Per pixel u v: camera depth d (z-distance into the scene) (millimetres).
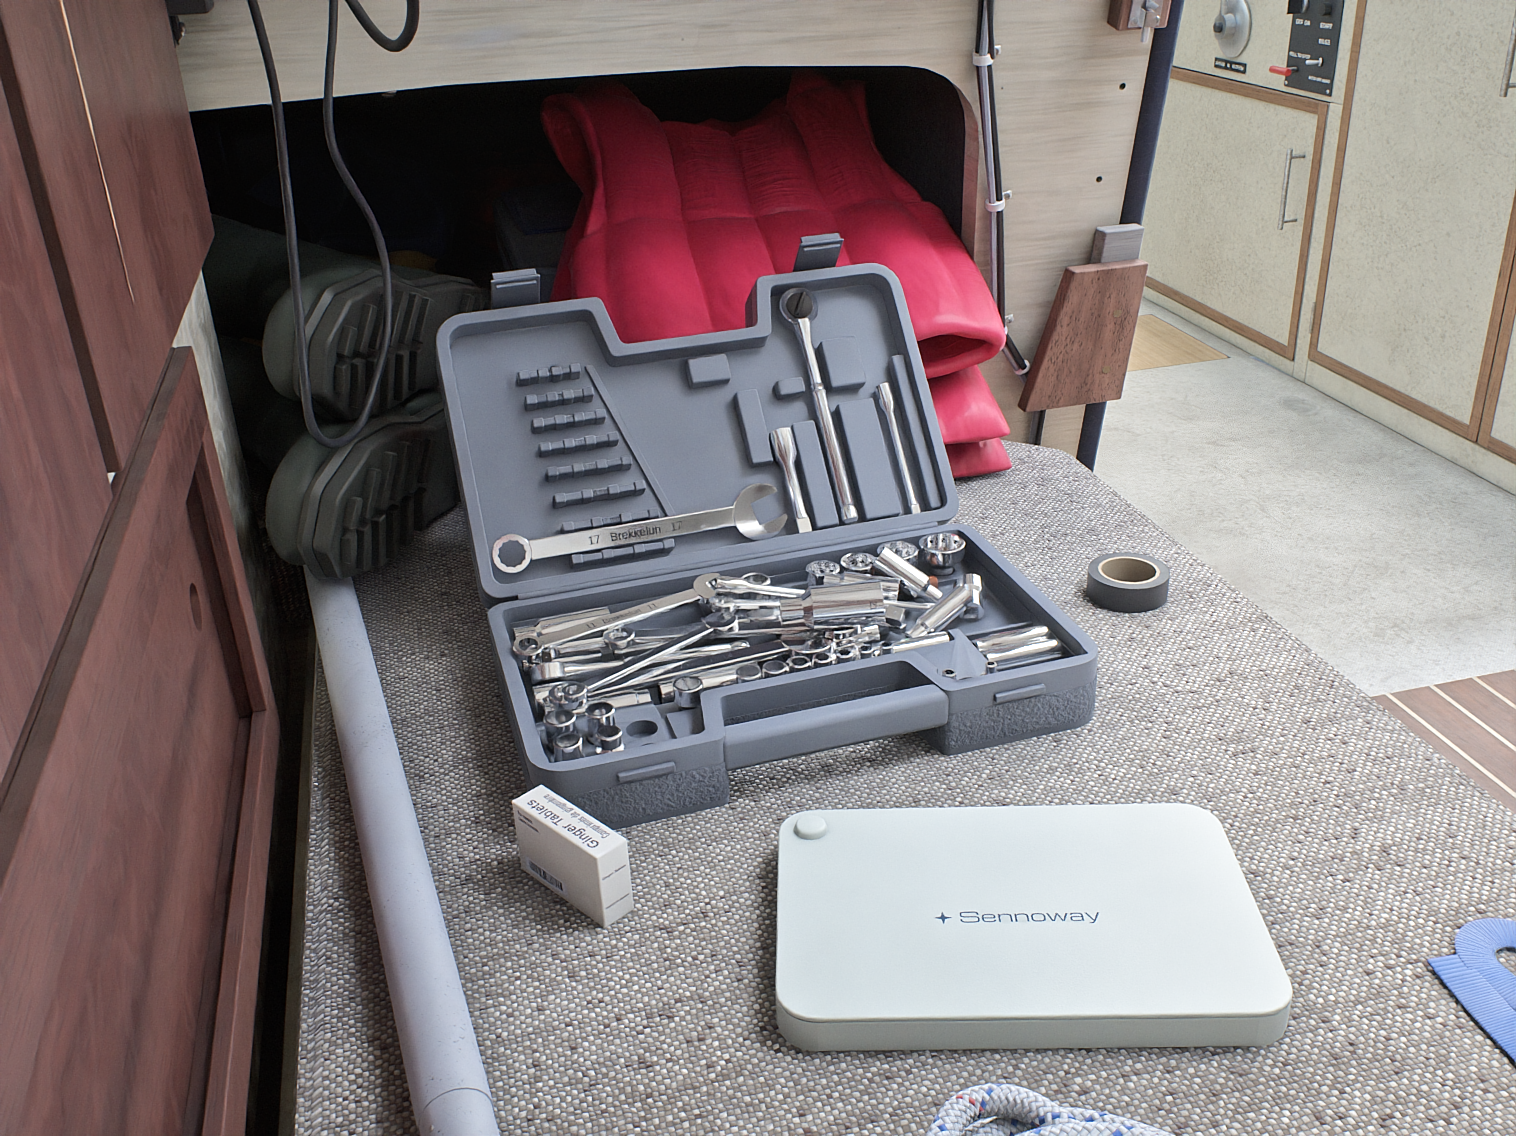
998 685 812
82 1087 440
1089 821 731
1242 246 2845
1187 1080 601
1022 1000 619
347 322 967
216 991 622
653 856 752
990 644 868
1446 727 1660
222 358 1138
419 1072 587
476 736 863
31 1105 393
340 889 738
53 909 385
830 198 1238
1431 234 2314
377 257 1663
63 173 513
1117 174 1175
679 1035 636
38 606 404
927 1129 584
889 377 1045
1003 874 696
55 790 403
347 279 991
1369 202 2451
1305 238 2636
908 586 937
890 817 741
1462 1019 625
